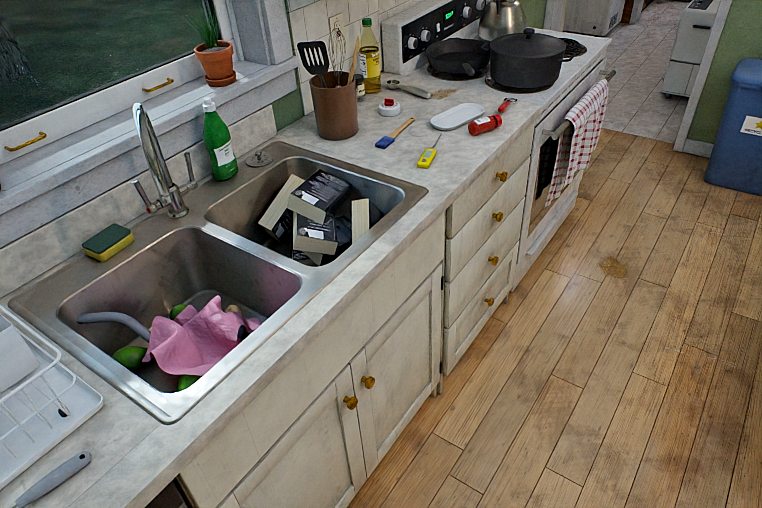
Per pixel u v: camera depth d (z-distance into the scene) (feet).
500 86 6.567
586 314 7.462
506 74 6.101
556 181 6.981
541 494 5.570
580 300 7.674
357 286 3.777
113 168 4.216
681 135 10.459
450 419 6.307
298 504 4.390
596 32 15.590
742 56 9.242
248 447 3.472
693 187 9.681
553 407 6.356
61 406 3.073
